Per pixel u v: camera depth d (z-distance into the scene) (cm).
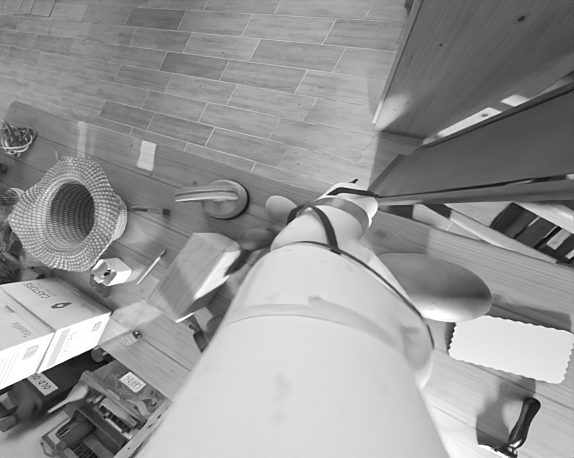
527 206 41.5
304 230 17.1
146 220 48.4
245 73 126.9
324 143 112.2
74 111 172.0
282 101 119.7
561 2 40.0
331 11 112.6
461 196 50.2
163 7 146.7
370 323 6.5
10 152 64.9
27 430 79.6
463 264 30.6
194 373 5.7
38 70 187.4
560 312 27.5
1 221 65.5
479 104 68.9
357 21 108.6
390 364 5.3
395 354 5.9
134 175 49.7
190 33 139.5
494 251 29.6
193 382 5.2
